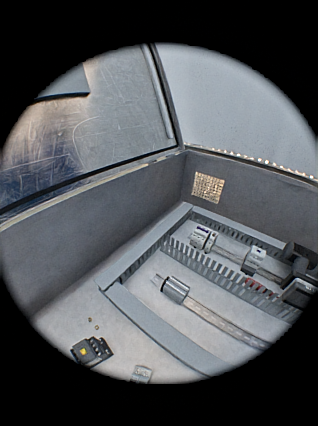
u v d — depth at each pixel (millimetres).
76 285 463
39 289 366
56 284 410
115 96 450
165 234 576
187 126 748
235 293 430
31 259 323
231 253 560
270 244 532
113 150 463
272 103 488
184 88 659
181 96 687
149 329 312
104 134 436
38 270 347
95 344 271
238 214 725
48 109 313
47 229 334
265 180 580
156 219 750
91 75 380
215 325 364
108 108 437
